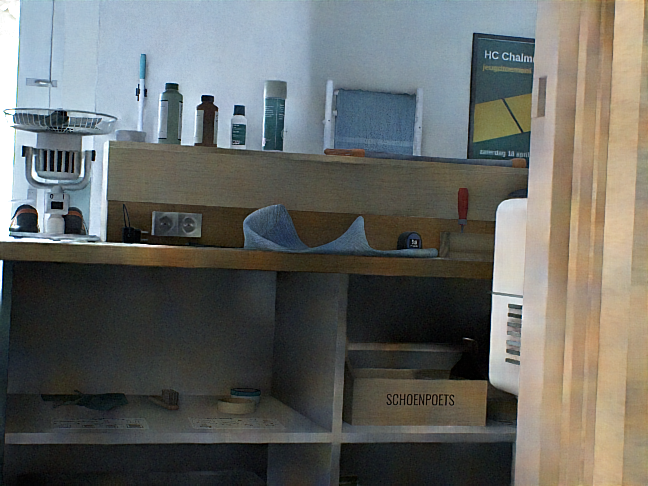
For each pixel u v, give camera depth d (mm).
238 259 2439
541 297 889
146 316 3075
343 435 2605
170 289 3091
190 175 3115
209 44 5445
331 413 2609
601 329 873
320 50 5698
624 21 861
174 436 2501
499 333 1304
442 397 2773
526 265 941
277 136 3215
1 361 2397
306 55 5575
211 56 5449
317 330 2750
